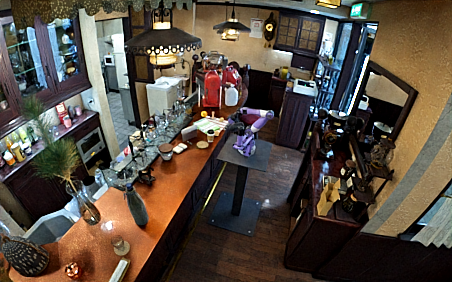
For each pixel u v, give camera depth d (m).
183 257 1.872
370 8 1.597
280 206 2.505
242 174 1.943
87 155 2.246
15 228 1.036
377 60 1.435
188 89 3.927
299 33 3.338
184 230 2.073
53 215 1.202
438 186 0.834
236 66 3.394
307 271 1.751
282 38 3.494
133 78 3.143
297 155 3.412
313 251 1.522
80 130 2.060
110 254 0.888
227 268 1.814
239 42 4.073
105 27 4.705
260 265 1.854
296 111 3.148
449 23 0.568
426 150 0.771
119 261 0.867
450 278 1.217
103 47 4.993
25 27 0.692
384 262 1.318
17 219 1.529
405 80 0.996
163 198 1.244
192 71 3.555
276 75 4.036
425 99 0.787
